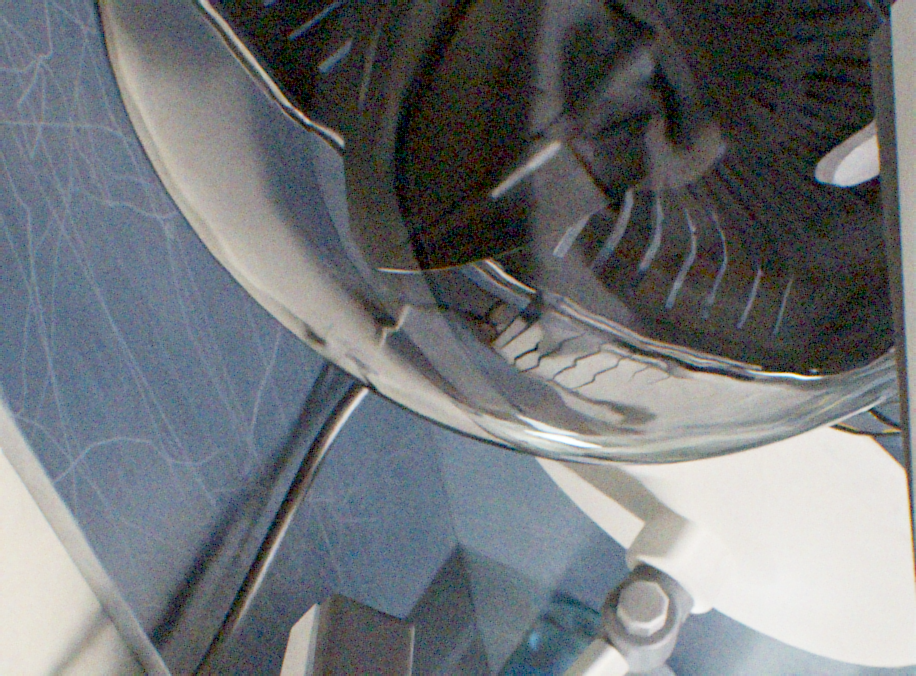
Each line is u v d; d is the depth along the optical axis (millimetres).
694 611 766
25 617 747
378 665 135
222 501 786
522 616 1069
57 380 646
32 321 619
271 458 804
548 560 978
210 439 753
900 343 90
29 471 678
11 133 565
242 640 867
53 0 552
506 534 982
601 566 944
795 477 702
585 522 911
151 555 759
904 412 88
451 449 932
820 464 689
